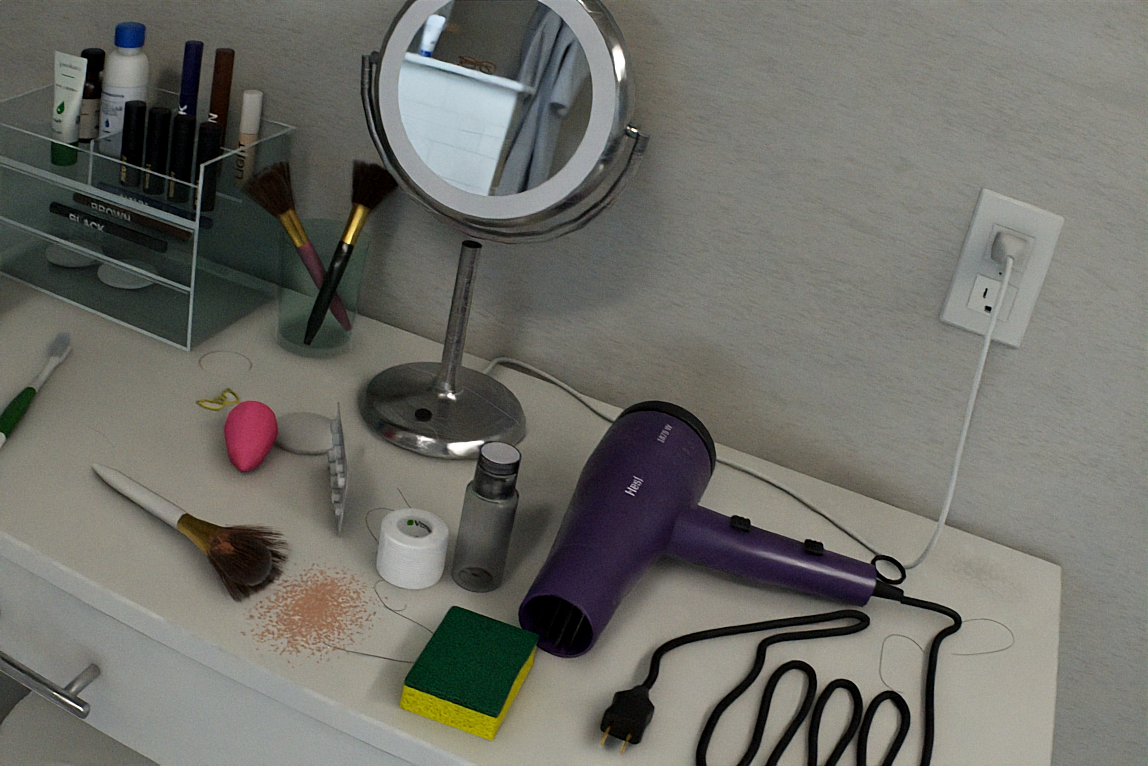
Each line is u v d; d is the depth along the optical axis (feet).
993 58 2.865
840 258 3.207
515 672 2.365
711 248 3.321
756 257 3.287
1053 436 3.181
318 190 3.669
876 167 3.080
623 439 2.859
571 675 2.505
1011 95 2.884
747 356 3.406
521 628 2.606
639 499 2.710
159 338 3.336
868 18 2.937
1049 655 2.867
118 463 2.799
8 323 3.239
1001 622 2.959
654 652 2.583
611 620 2.690
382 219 3.632
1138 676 3.350
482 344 3.679
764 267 3.290
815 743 2.427
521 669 2.402
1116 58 2.748
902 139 3.028
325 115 3.562
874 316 3.235
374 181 3.397
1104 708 3.429
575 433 3.362
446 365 3.201
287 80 3.560
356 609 2.546
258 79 3.592
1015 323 3.086
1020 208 2.968
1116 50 2.740
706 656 2.643
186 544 2.602
